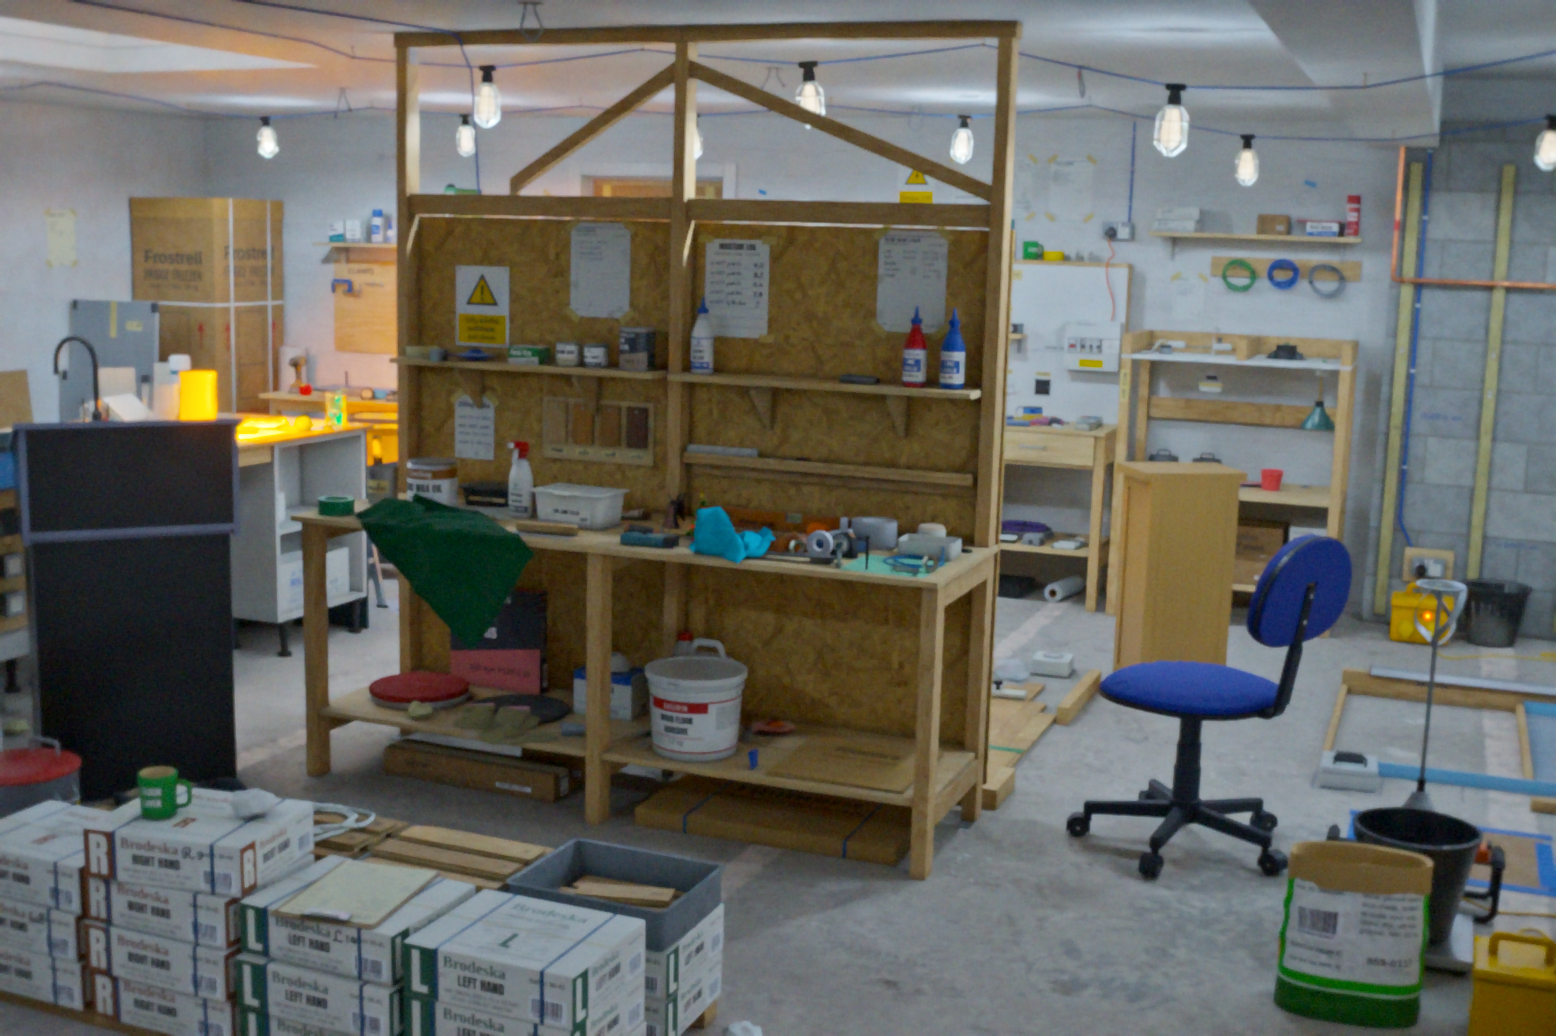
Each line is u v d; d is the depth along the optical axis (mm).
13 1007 3722
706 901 3701
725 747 4970
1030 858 4857
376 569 7776
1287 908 3891
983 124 8579
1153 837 4738
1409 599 7650
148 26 5394
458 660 5697
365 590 7336
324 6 4833
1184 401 8352
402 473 5715
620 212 5297
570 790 5294
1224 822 4864
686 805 5066
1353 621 8100
